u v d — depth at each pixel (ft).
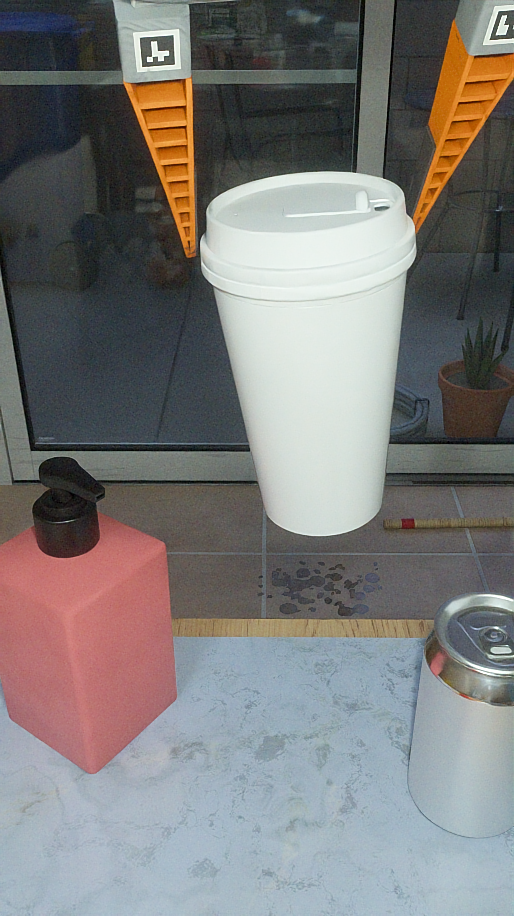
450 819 1.488
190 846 1.508
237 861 1.483
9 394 6.734
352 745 1.698
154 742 1.707
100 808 1.576
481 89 1.007
